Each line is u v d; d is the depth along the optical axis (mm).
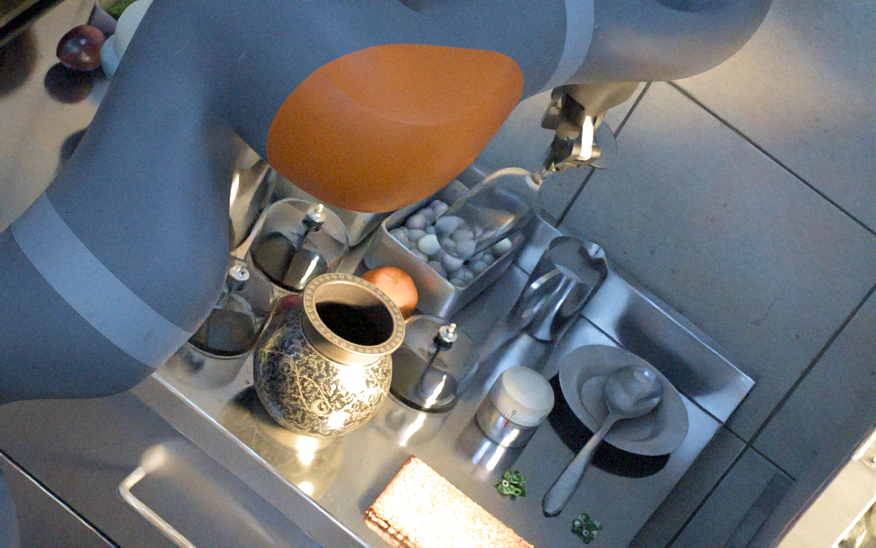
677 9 1656
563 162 1886
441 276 2196
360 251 2258
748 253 2238
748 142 2184
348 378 1962
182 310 1402
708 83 2175
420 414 2123
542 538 2074
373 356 1945
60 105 2217
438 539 1998
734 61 2151
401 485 2026
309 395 1961
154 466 2074
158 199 1386
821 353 2250
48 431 2124
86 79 2264
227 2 1387
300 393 1962
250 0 1381
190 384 2018
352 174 1372
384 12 1388
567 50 1534
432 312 2219
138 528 2122
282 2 1374
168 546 2113
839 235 2179
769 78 2141
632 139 2246
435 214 2298
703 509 2407
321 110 1357
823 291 2215
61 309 1376
